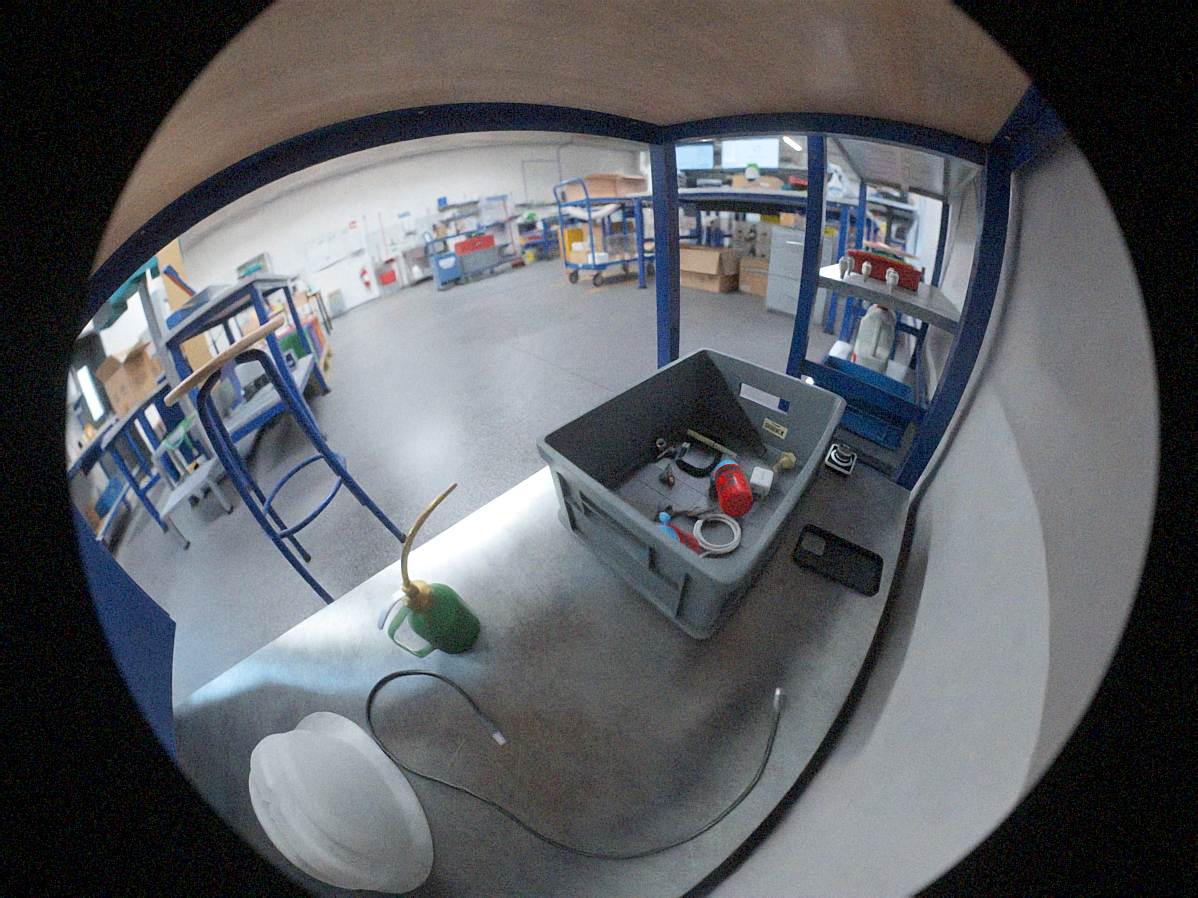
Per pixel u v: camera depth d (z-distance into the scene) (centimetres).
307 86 7.9
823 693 25.2
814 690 25.8
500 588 41.7
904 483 47.3
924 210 188.2
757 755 21.3
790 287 177.7
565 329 189.3
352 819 8.1
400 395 141.4
